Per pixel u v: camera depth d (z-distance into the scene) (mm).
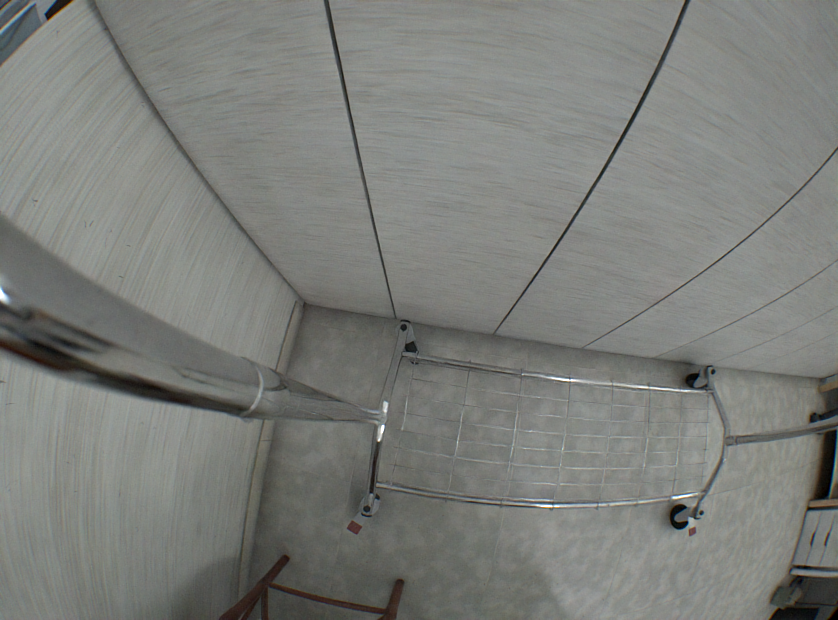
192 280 508
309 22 215
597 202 372
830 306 310
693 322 610
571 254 498
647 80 197
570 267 535
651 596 592
